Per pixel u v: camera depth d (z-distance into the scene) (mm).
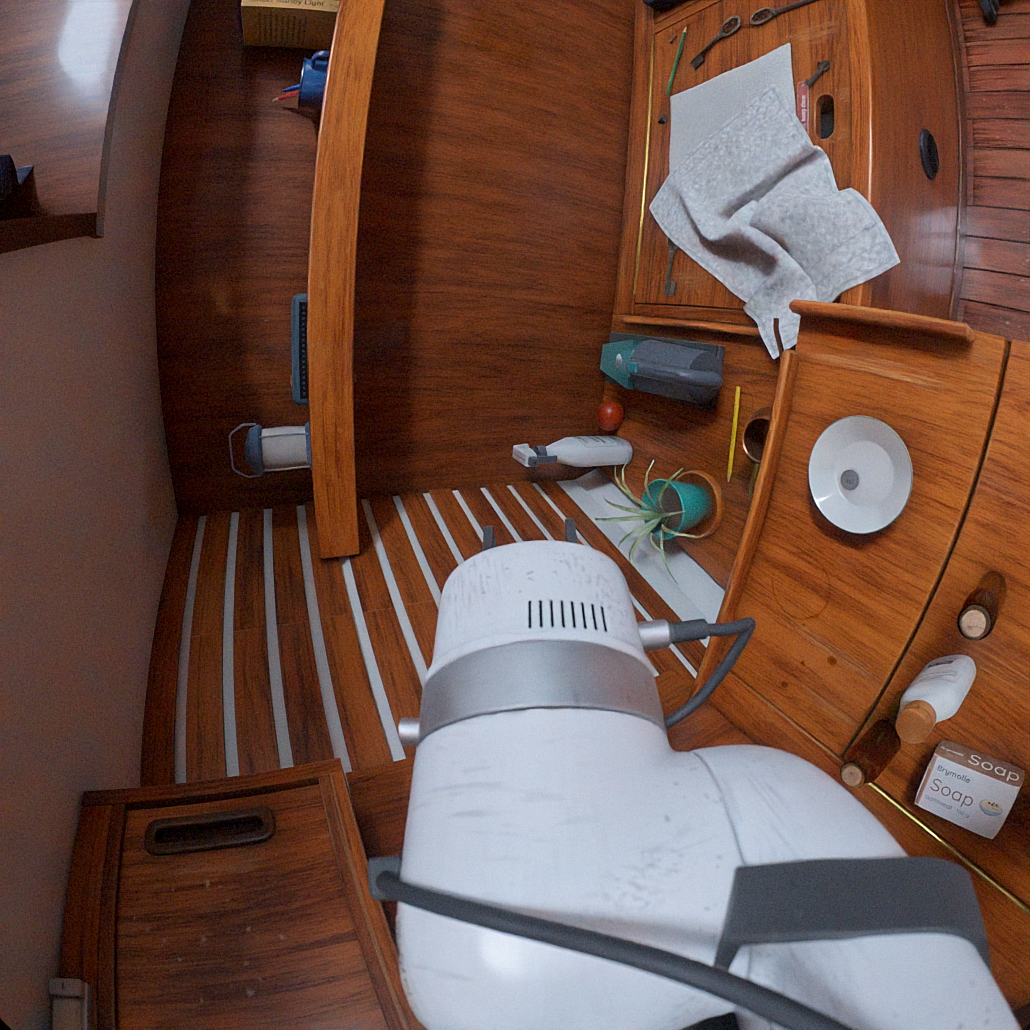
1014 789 201
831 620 410
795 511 444
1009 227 529
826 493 394
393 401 850
